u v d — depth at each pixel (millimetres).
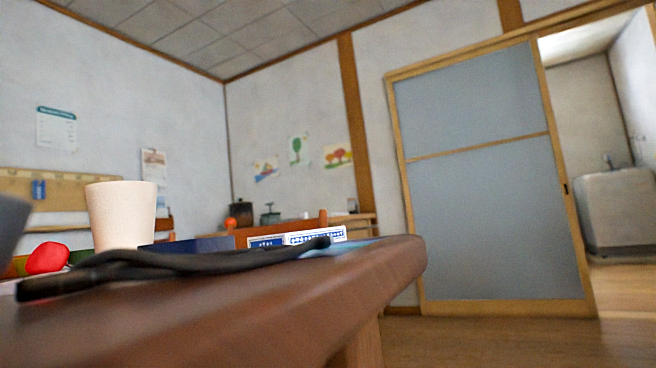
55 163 2110
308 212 3065
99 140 2376
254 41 2986
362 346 287
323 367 279
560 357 1585
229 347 82
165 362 68
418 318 2462
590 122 4145
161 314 89
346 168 2912
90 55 2420
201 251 369
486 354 1712
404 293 2610
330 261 173
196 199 3076
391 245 237
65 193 2117
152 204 410
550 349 1680
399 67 2743
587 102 4172
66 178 2136
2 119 1918
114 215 374
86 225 2085
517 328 2013
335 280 142
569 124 4245
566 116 4265
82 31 2398
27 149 1995
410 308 2574
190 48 2962
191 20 2588
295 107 3205
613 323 1919
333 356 283
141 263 162
